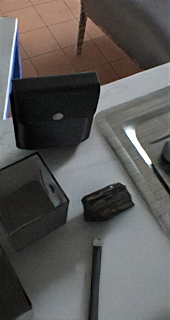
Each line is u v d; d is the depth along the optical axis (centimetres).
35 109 38.7
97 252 42.1
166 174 50.0
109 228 44.5
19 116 39.2
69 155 49.4
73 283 40.6
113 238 43.9
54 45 189.4
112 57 189.6
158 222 45.6
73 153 49.7
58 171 47.9
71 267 41.5
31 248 42.1
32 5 204.6
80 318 38.7
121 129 52.5
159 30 134.2
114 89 56.8
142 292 40.9
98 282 40.4
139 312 39.7
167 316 39.8
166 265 42.8
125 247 43.4
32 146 46.6
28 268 40.9
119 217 45.4
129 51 147.1
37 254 41.8
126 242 43.8
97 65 185.2
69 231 43.7
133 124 53.5
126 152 50.4
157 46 134.0
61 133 45.1
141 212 46.1
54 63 182.5
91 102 39.9
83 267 41.6
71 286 40.4
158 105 55.7
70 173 48.0
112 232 44.3
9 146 49.1
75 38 194.1
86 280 40.9
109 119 53.2
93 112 41.7
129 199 42.4
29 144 46.0
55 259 41.8
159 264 42.8
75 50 189.2
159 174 49.8
